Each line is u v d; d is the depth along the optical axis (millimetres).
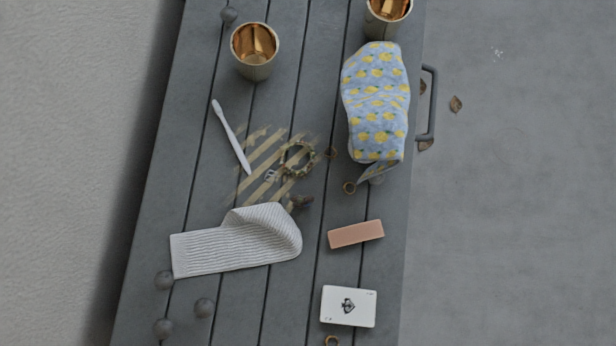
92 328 984
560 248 1551
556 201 1586
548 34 1727
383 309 937
